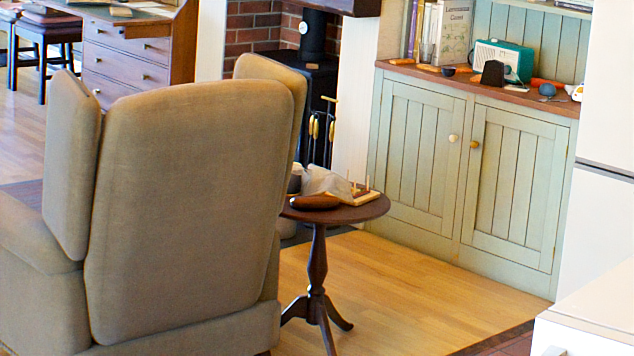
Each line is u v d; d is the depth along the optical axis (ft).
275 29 18.933
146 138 8.620
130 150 8.548
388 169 15.940
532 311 13.873
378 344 12.382
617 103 12.505
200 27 18.422
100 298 8.855
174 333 9.627
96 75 20.041
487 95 14.653
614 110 12.535
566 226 13.044
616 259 12.635
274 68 10.238
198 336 9.848
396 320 13.132
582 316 6.956
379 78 15.892
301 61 17.512
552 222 14.184
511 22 15.974
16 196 15.571
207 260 9.542
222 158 9.309
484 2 16.252
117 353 9.108
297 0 16.011
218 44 18.141
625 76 12.418
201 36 18.419
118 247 8.766
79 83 8.519
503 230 14.718
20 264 9.069
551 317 6.909
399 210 15.826
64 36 21.399
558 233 14.137
